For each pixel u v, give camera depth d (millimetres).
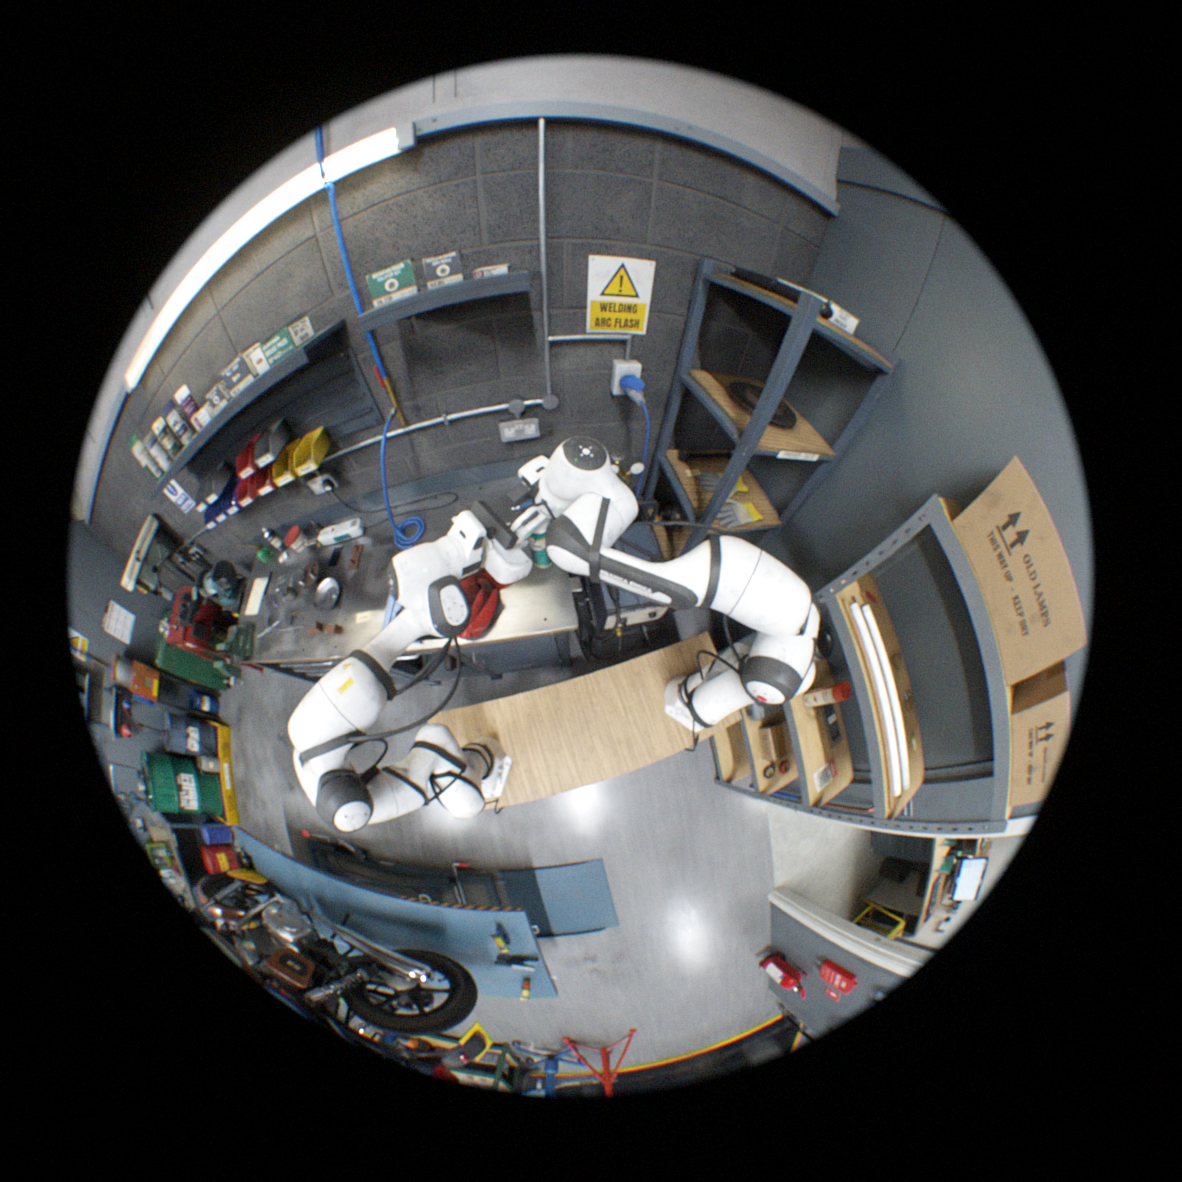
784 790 1052
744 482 1118
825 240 265
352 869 881
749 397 707
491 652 1112
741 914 828
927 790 270
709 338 743
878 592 610
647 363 835
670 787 1360
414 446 943
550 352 757
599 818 1278
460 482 1149
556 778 837
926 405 295
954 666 306
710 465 1155
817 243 296
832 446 713
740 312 635
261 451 548
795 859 988
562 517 437
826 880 806
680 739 900
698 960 642
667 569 380
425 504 1122
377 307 354
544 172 218
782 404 693
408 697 1558
